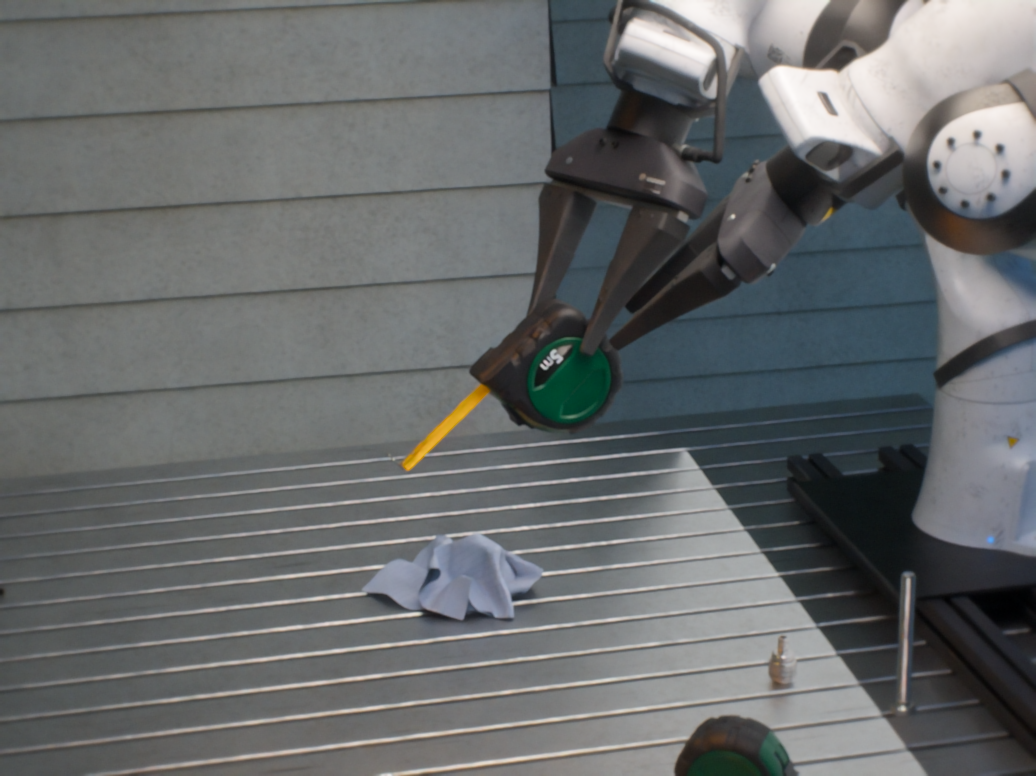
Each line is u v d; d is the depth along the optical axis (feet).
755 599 6.615
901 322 13.413
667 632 6.404
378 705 5.992
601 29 12.454
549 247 5.131
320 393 8.697
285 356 8.602
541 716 5.911
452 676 6.154
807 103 4.468
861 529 6.738
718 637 6.375
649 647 6.335
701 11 4.934
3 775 5.655
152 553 7.051
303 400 8.691
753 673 6.135
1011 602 6.495
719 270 4.608
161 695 6.077
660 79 4.925
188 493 7.556
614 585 6.736
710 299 4.667
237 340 8.550
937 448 6.650
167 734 5.870
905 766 5.606
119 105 8.151
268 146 8.323
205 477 7.719
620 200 5.023
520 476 7.650
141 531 7.232
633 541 7.086
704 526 7.177
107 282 8.368
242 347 8.561
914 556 6.529
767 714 5.896
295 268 8.491
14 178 8.175
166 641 6.417
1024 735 5.667
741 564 6.872
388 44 8.281
